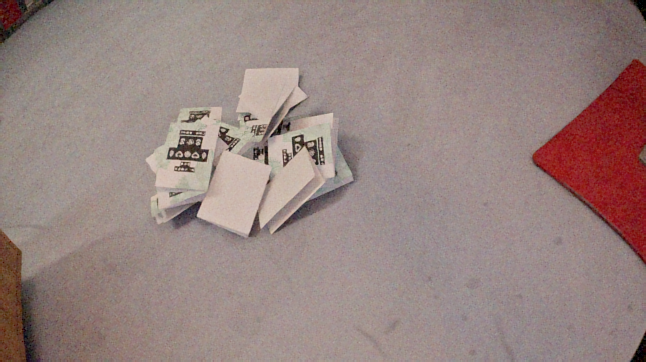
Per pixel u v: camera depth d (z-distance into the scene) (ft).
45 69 7.493
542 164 2.323
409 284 2.126
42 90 6.487
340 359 1.949
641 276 1.604
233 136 2.935
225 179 2.706
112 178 3.635
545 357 1.603
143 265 2.764
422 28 3.868
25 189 4.132
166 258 2.750
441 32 3.728
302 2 5.142
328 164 2.633
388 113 3.120
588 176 2.142
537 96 2.785
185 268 2.641
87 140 4.348
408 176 2.639
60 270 2.982
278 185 2.716
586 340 1.557
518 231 2.124
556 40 3.190
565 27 3.296
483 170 2.488
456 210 2.353
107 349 2.336
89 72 6.014
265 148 3.053
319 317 2.146
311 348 2.033
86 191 3.634
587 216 2.016
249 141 3.002
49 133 4.937
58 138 4.702
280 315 2.219
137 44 6.070
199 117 3.292
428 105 3.055
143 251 2.860
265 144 3.082
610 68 2.747
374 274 2.232
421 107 3.061
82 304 2.662
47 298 2.801
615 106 2.417
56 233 3.341
